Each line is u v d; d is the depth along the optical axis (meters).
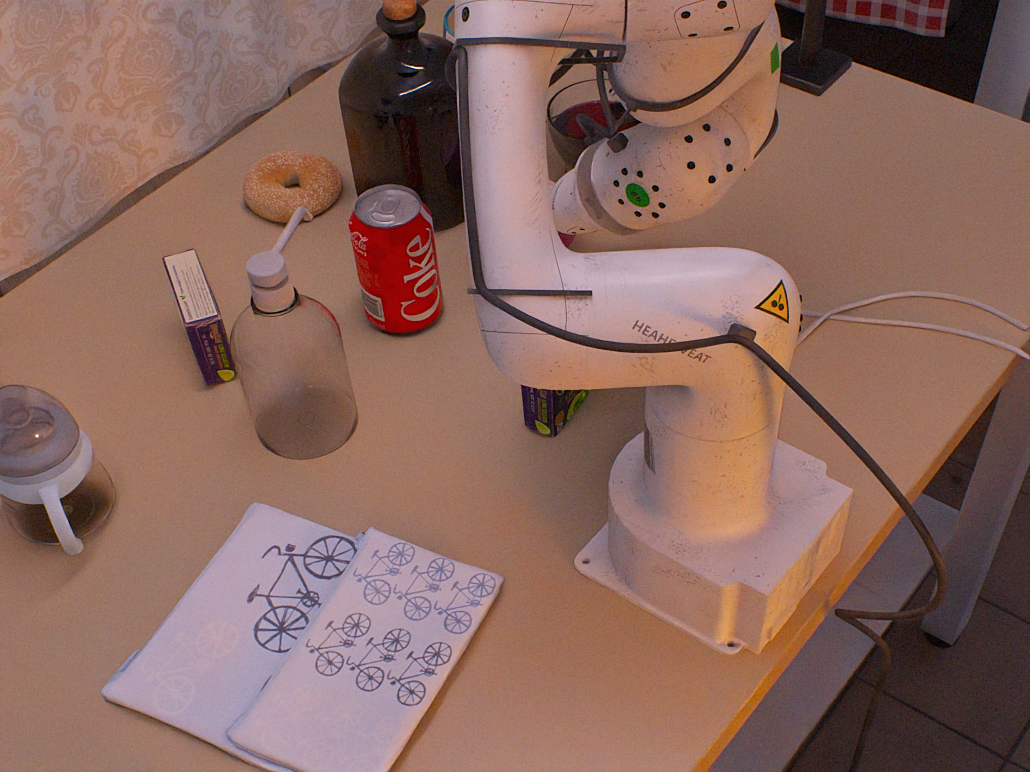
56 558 0.992
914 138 1.259
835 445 1.026
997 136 1.255
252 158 1.287
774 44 0.934
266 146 1.298
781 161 1.246
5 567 0.989
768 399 0.795
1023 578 1.871
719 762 1.468
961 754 1.707
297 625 0.939
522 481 1.018
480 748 0.877
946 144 1.251
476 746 0.878
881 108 1.290
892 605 1.586
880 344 1.091
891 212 1.194
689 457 0.831
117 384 1.103
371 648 0.915
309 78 1.610
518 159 0.744
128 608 0.961
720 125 0.978
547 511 0.999
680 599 0.905
